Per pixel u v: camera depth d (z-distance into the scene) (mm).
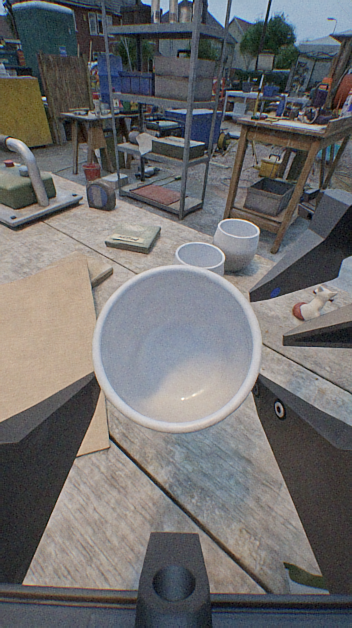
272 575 187
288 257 153
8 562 65
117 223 597
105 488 222
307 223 2518
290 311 405
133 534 201
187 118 1841
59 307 367
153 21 1745
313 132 1433
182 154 2089
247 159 4326
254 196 1988
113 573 184
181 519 209
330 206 148
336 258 167
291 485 87
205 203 2749
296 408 86
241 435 261
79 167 3477
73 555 190
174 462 240
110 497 217
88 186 612
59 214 617
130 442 251
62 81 3913
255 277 467
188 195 2899
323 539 71
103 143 3020
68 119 4699
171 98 1888
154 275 118
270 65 3439
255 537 203
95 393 114
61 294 377
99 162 3706
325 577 71
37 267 454
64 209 632
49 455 81
